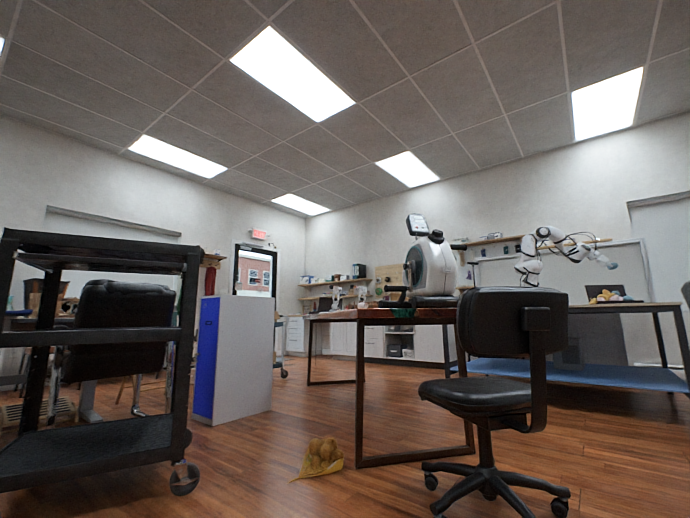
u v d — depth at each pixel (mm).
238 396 2331
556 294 1073
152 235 4766
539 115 3688
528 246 2791
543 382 996
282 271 6609
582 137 4137
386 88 3225
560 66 2969
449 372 2974
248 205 6126
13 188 3584
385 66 2949
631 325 3691
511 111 3611
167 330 1363
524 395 1112
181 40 2654
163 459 1284
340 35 2622
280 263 6592
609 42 2715
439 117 3699
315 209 6747
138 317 2029
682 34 2645
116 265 1322
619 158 3980
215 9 2391
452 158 4661
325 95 3313
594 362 3414
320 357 5989
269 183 5453
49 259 1181
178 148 4304
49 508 1225
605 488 1328
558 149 4406
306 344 6165
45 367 1566
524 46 2746
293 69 2965
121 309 1956
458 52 2797
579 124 3857
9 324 1898
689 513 1154
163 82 3119
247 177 5215
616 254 3314
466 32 2606
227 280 5574
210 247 5395
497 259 4044
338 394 3032
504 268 3977
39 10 2385
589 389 3136
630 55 2852
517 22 2518
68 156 4013
